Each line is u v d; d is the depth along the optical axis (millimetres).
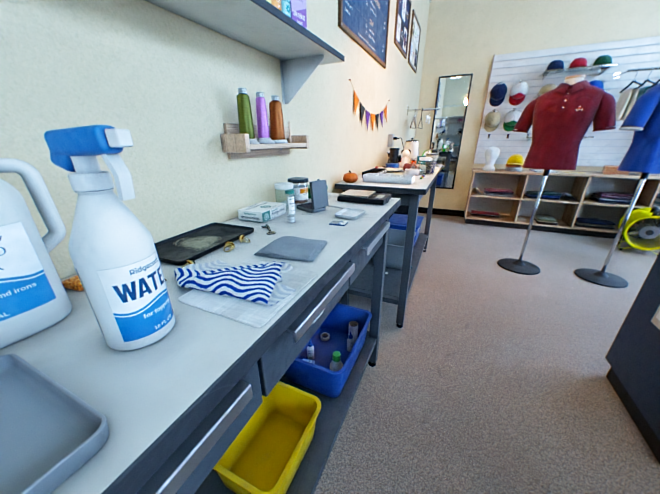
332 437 898
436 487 931
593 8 2868
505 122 3426
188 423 250
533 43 3152
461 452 1034
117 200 286
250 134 788
